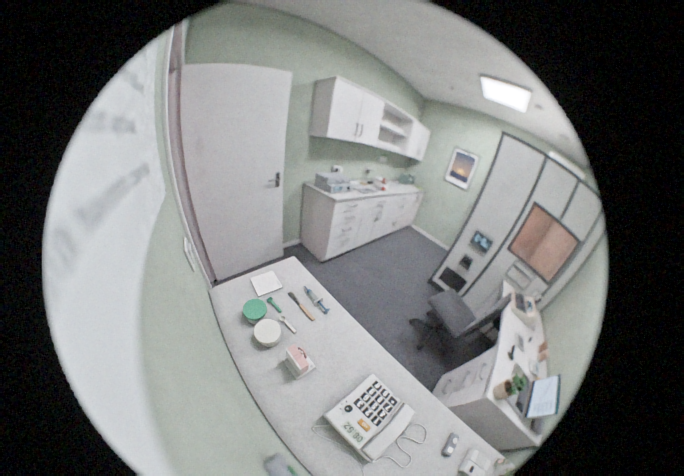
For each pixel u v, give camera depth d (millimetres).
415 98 1907
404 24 415
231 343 487
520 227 1001
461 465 184
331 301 687
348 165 2143
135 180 120
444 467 200
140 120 106
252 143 1137
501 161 938
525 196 863
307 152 1668
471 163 2003
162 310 145
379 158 2414
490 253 1364
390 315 1703
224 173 1148
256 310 551
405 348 1416
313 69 1005
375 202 2057
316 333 572
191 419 81
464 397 637
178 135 738
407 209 2847
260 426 246
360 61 1105
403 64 1108
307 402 390
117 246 78
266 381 419
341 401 369
